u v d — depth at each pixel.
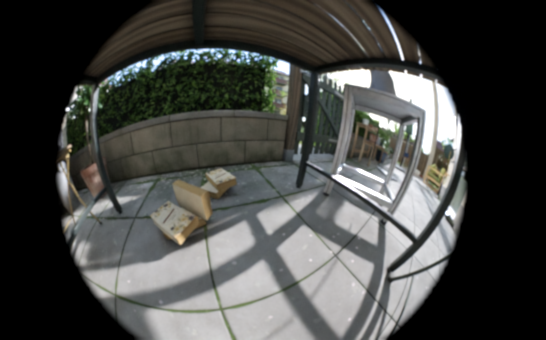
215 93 0.874
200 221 0.385
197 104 0.855
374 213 0.471
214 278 0.229
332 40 0.155
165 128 0.632
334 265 0.265
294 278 0.246
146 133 0.567
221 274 0.246
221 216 0.461
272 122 0.962
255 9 0.081
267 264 0.292
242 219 0.460
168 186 0.602
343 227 0.416
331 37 0.147
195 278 0.213
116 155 0.460
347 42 0.131
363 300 0.112
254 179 0.776
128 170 0.575
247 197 0.597
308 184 0.762
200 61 0.670
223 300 0.174
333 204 0.569
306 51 0.276
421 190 0.724
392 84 0.213
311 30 0.141
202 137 0.792
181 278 0.197
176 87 0.661
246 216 0.477
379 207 0.266
